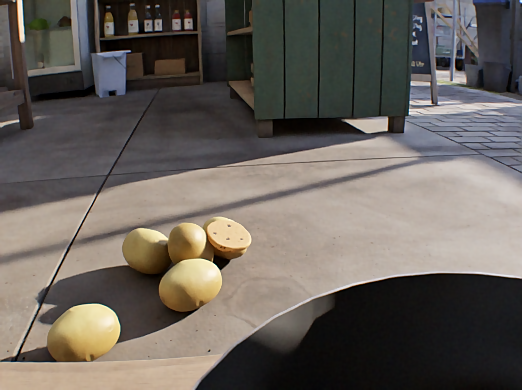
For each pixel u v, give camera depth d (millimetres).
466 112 2221
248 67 2620
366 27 1484
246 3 2473
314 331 236
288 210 933
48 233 836
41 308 586
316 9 1437
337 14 1453
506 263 676
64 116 2289
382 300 252
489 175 1144
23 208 970
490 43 3661
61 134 1803
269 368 216
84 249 770
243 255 746
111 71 2982
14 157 1454
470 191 1021
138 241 658
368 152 1382
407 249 747
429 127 1785
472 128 1789
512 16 3215
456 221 853
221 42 3691
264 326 213
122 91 3080
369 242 779
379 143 1499
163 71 3428
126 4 3406
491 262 684
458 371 255
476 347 252
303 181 1114
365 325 251
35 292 627
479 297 249
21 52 1854
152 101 2659
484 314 249
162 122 1947
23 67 1887
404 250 744
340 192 1032
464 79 4487
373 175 1153
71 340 447
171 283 562
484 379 248
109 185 1117
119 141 1611
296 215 907
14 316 563
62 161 1368
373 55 1526
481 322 250
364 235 808
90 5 3269
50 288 640
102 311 493
